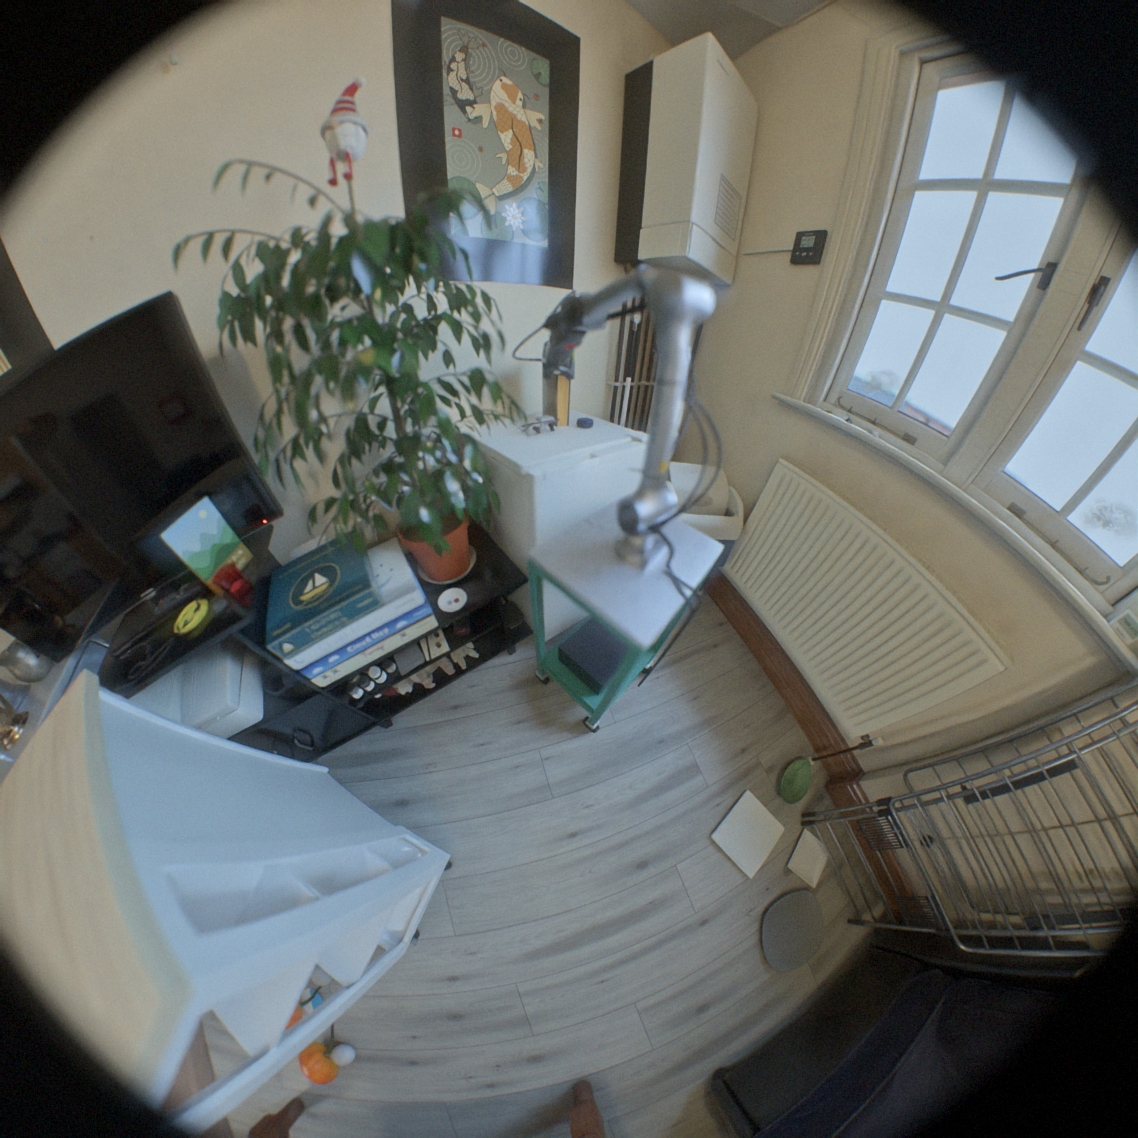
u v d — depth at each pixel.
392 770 0.801
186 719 0.338
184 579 0.391
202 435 0.279
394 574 0.666
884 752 0.515
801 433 0.720
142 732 0.175
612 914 0.506
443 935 0.436
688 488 1.003
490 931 0.463
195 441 0.273
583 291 0.749
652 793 0.782
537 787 0.808
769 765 0.796
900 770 0.430
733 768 0.812
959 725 0.296
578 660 0.829
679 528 0.626
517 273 0.598
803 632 0.804
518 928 0.476
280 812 0.331
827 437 0.632
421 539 0.740
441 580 0.855
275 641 0.423
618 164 0.407
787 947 0.318
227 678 0.436
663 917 0.484
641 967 0.374
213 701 0.390
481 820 0.718
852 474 0.588
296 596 0.508
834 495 0.606
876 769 0.530
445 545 0.674
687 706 1.006
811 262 0.392
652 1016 0.251
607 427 0.856
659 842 0.662
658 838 0.672
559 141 0.305
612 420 1.216
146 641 0.271
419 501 0.416
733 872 0.552
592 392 1.107
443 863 0.543
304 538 0.721
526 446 0.707
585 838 0.687
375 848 0.491
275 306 0.206
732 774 0.797
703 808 0.726
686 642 1.220
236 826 0.208
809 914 0.373
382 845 0.521
